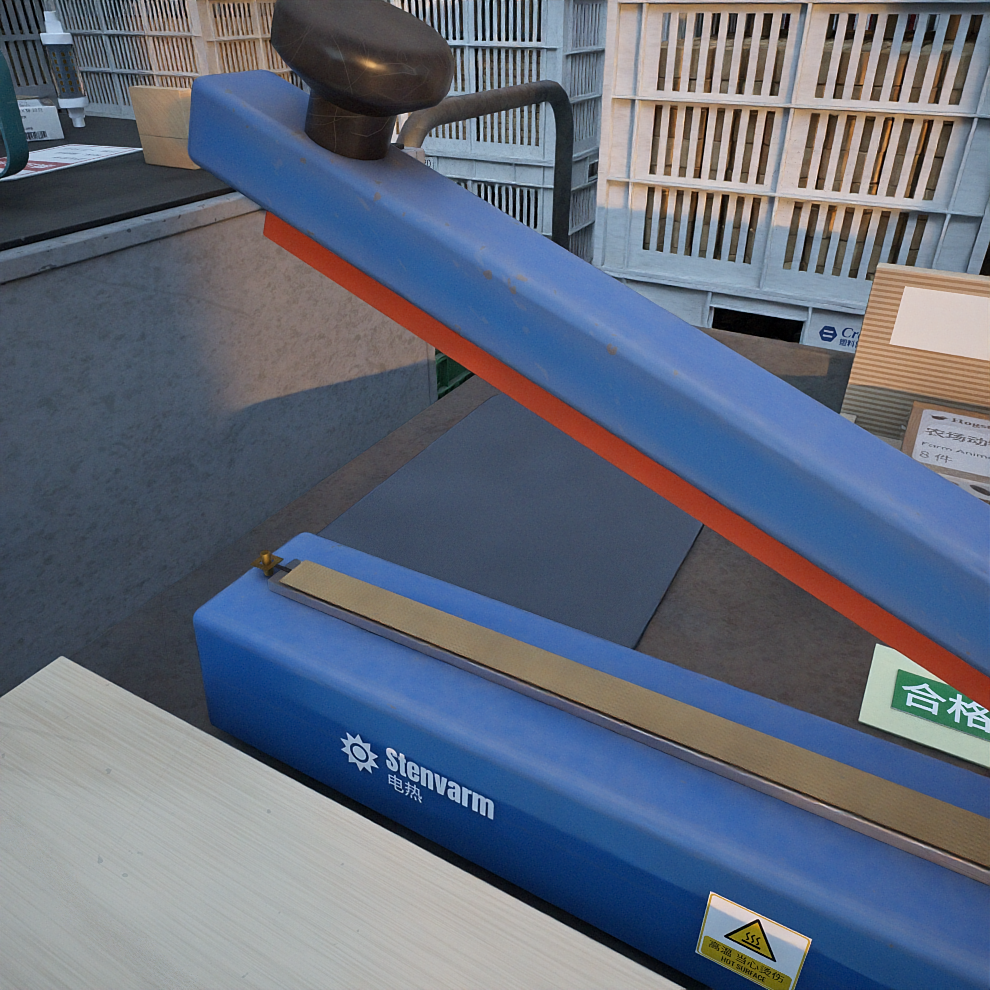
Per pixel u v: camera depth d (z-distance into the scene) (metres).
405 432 0.604
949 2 0.707
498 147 1.661
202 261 0.488
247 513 0.581
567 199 1.257
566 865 0.272
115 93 2.280
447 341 0.234
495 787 0.275
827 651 0.401
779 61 0.811
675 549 0.468
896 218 0.814
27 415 0.415
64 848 0.254
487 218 0.219
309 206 0.222
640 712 0.272
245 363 0.541
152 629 0.418
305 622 0.323
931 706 0.367
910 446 0.470
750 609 0.429
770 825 0.244
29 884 0.243
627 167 0.924
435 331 0.234
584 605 0.425
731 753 0.257
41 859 0.250
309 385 0.604
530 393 0.228
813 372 0.589
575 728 0.276
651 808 0.249
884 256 0.836
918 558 0.183
